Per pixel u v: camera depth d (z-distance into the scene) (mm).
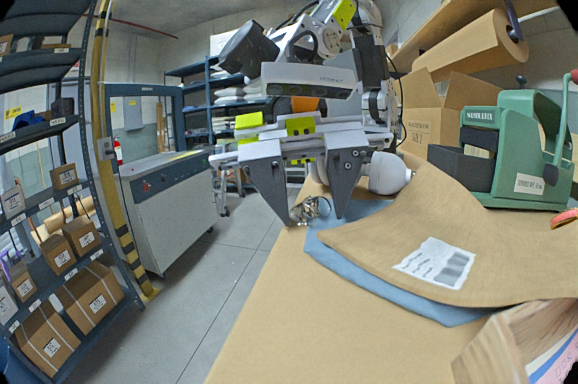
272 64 165
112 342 701
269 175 198
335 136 199
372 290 114
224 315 1052
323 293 122
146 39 2584
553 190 137
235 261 1545
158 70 3154
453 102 391
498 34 203
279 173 198
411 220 193
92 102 664
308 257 159
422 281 102
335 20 250
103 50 612
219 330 947
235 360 78
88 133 2072
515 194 174
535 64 188
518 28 139
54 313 414
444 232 164
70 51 398
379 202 251
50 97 1215
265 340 91
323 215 224
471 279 91
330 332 94
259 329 98
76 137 1866
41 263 517
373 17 309
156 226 1170
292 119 199
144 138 3192
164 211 1244
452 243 146
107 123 928
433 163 270
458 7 317
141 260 1198
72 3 266
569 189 113
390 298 104
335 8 243
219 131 2702
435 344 71
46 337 304
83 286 683
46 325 336
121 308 827
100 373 480
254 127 215
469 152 246
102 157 763
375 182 256
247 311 110
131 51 2368
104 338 703
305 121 197
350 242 158
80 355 443
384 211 216
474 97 356
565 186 118
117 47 2049
